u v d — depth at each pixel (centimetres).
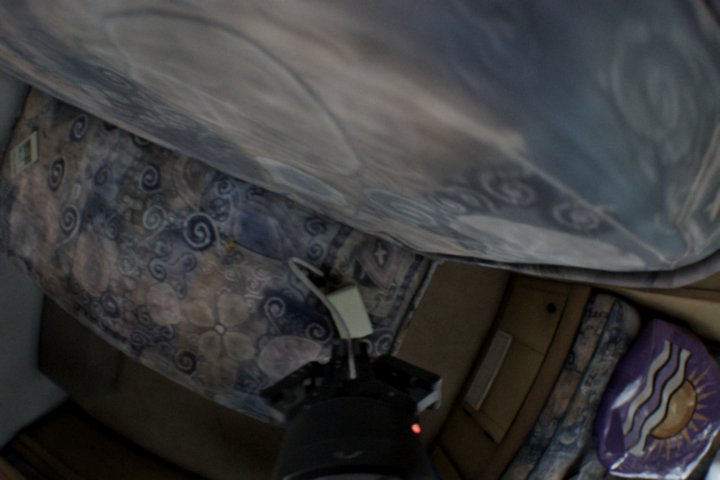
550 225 7.8
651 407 34.4
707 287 25.4
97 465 46.0
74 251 28.5
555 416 44.9
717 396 24.6
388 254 36.4
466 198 8.9
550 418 45.7
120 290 29.7
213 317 33.3
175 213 31.5
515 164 5.8
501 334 78.2
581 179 5.3
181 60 6.3
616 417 37.6
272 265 34.2
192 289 32.6
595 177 5.1
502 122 5.0
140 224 30.4
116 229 29.5
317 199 26.1
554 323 60.4
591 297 52.3
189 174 32.0
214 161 25.6
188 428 69.1
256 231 33.7
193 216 32.1
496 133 5.3
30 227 26.7
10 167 24.9
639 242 6.1
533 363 60.9
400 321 38.2
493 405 66.3
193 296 32.6
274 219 34.0
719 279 23.4
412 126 6.2
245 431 72.7
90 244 28.8
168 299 31.7
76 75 9.1
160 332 31.5
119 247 29.6
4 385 30.4
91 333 49.6
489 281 87.7
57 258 28.0
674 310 37.7
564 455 40.6
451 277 85.2
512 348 71.2
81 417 57.4
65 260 28.3
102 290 29.2
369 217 23.3
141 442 65.0
